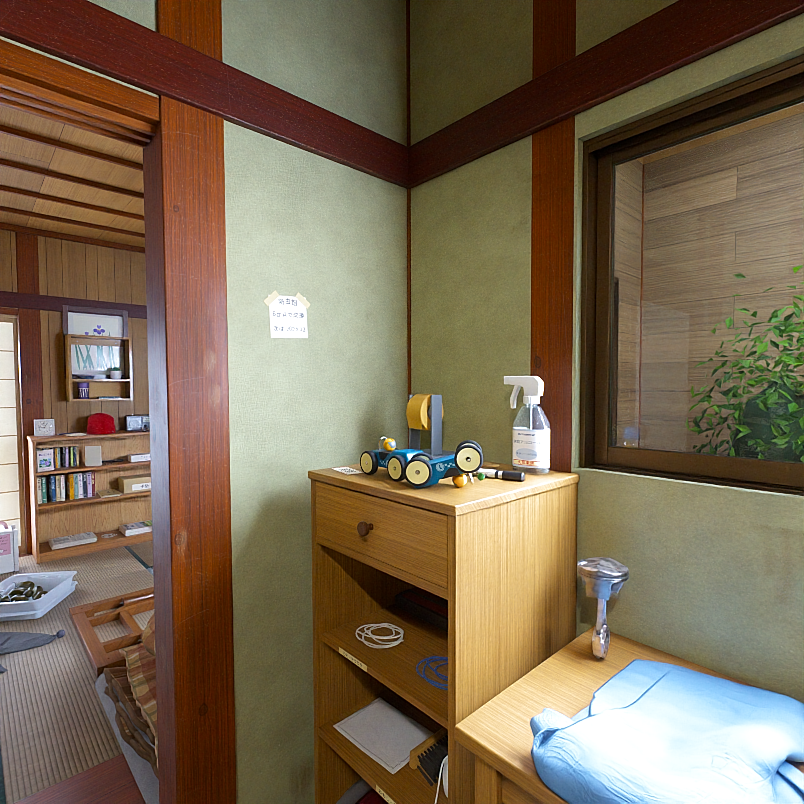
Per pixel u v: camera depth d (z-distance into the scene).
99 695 1.853
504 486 0.913
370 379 1.335
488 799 0.702
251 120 1.060
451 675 0.789
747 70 0.806
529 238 1.119
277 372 1.143
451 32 1.274
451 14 1.272
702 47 0.831
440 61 1.306
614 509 0.991
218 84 1.010
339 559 1.134
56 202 2.951
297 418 1.183
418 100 1.372
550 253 1.078
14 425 3.519
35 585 2.869
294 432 1.178
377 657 1.007
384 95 1.341
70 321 3.680
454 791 0.792
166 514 0.999
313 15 1.183
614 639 0.966
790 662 0.784
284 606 1.173
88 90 0.871
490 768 0.697
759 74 0.808
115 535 3.766
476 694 0.820
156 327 1.011
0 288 3.409
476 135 1.196
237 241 1.069
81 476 3.611
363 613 1.187
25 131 2.185
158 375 1.011
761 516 0.807
